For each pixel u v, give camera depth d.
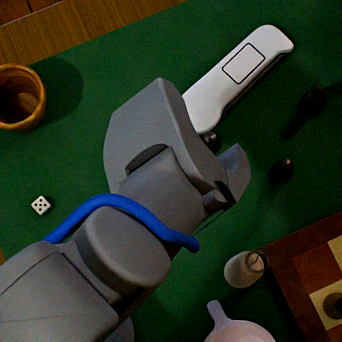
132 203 0.600
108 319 0.517
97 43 1.025
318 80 0.998
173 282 0.964
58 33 1.031
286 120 0.991
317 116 0.990
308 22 1.012
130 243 0.576
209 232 0.972
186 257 0.969
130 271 0.559
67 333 0.501
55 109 1.013
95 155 0.999
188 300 0.959
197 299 0.959
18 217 0.991
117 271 0.556
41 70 1.023
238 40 1.014
